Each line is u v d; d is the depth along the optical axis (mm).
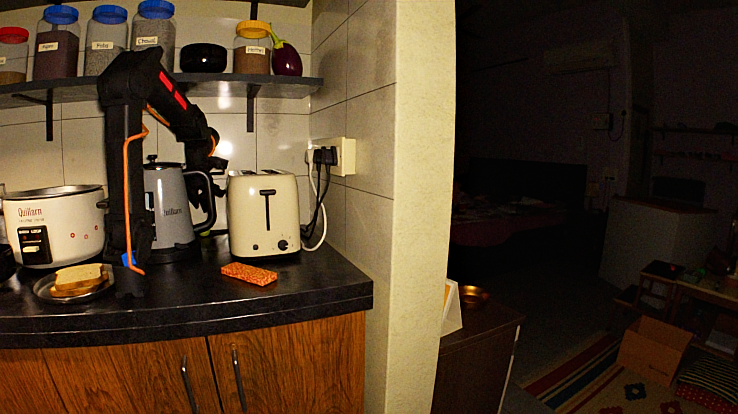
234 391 552
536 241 2995
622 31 2615
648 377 1237
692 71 2500
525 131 4024
